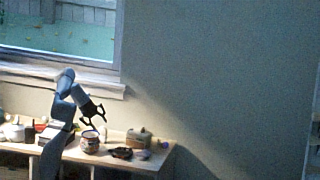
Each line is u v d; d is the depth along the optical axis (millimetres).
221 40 3453
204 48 3474
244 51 3452
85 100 3234
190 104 3558
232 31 3434
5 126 3513
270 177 3606
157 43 3497
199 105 3554
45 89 3636
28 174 3417
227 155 3605
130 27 3493
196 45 3475
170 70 3525
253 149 3579
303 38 3399
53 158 2884
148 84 3559
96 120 3645
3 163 3444
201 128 3584
